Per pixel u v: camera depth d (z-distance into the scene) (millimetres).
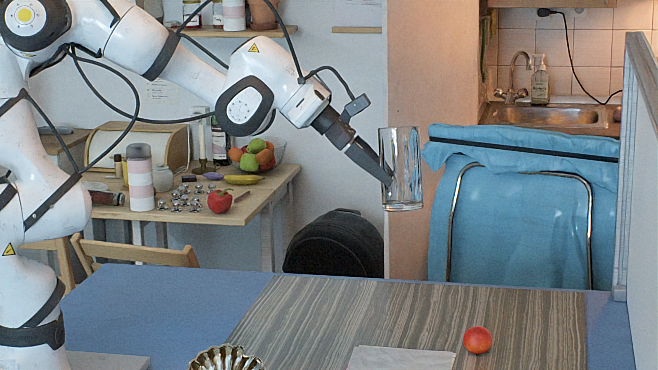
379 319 2243
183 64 1960
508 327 2188
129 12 1863
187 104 4145
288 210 4078
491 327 2190
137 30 1854
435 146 3248
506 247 3209
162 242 3911
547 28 4337
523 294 2360
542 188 3105
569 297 2337
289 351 2100
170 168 3973
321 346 2119
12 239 1807
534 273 3173
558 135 3039
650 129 1875
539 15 4269
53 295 1869
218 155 4056
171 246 4331
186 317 2285
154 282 2492
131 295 2415
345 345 2121
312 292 2400
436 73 3631
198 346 2139
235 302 2361
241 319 2260
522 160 3106
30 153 1825
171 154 3975
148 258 3050
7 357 1862
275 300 2359
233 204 3585
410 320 2234
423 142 3636
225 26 3839
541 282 3165
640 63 1828
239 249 4262
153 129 4048
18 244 1829
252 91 1854
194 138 4177
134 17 1861
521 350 2080
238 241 4254
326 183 4098
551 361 2029
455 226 3264
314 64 3980
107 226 4375
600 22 4281
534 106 4319
